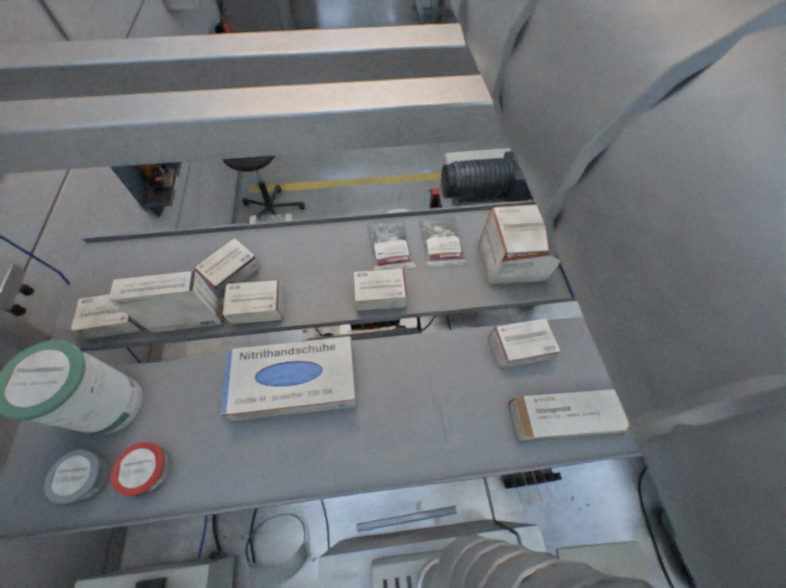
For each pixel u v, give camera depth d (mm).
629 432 73
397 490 1127
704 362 54
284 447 695
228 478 668
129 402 692
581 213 78
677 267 58
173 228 1861
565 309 1446
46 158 302
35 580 957
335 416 725
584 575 168
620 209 68
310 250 923
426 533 891
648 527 1085
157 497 652
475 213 992
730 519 51
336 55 345
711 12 61
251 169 2252
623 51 71
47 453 684
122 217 1461
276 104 299
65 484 623
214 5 2836
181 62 334
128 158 311
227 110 295
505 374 772
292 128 305
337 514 1093
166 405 730
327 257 913
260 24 3045
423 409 734
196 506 646
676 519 64
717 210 54
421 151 3193
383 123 311
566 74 82
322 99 304
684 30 64
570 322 834
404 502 1111
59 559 1033
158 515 638
